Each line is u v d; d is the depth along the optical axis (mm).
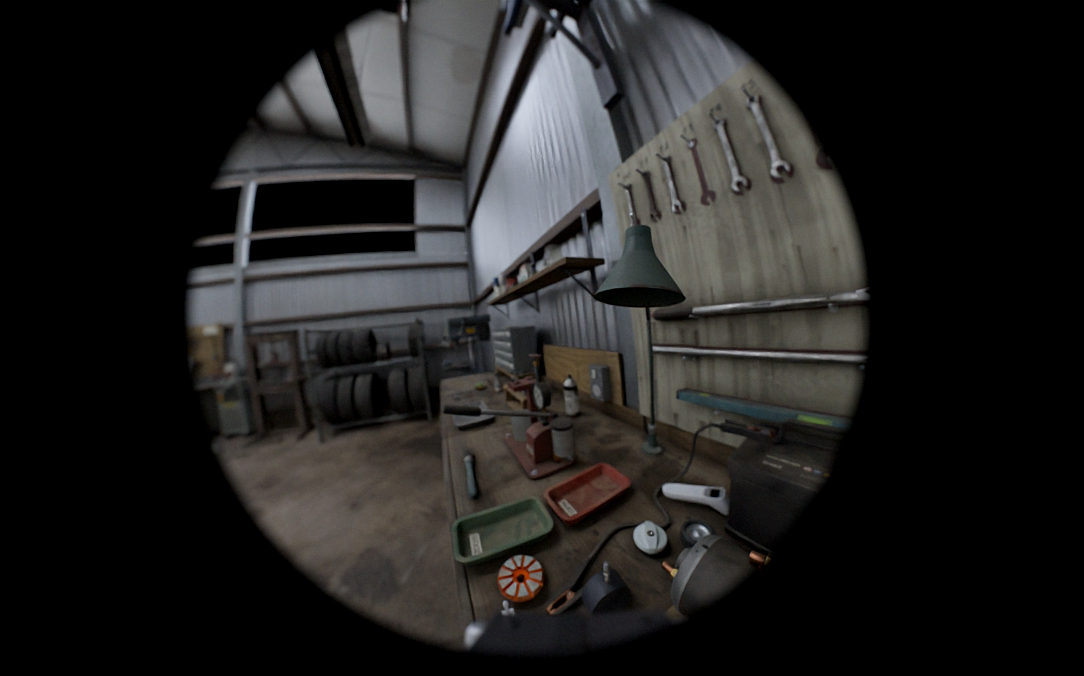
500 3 1676
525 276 1277
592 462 608
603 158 797
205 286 2490
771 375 371
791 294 331
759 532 242
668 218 569
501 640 51
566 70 1055
